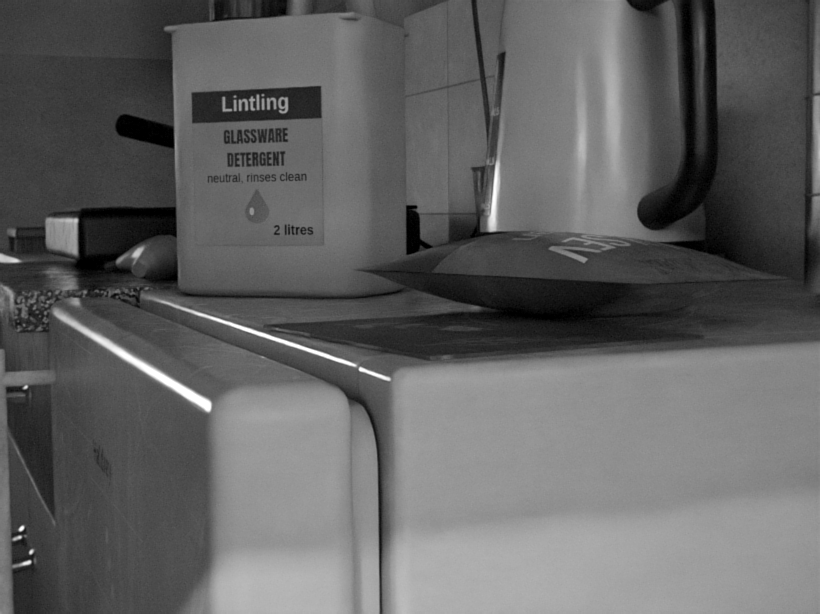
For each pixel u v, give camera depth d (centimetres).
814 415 50.1
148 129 116.3
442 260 59.5
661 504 47.6
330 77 75.7
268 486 41.5
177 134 80.5
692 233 81.7
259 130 77.7
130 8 252.3
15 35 244.2
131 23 252.6
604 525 46.7
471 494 44.4
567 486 45.9
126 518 57.8
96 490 66.8
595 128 79.1
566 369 45.6
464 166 143.1
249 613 41.6
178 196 80.9
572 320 59.1
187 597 45.5
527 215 80.8
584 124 79.3
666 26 80.9
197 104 79.2
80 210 115.8
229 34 78.1
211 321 68.2
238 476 41.2
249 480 41.2
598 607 46.8
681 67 74.1
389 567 44.1
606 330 54.1
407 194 159.4
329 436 42.2
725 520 48.8
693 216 81.8
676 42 81.6
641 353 47.3
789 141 94.9
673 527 47.9
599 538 46.6
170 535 48.1
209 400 42.0
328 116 76.0
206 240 79.7
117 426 59.2
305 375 44.5
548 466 45.6
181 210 80.6
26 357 113.4
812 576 50.7
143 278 98.1
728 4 101.2
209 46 78.7
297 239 77.3
